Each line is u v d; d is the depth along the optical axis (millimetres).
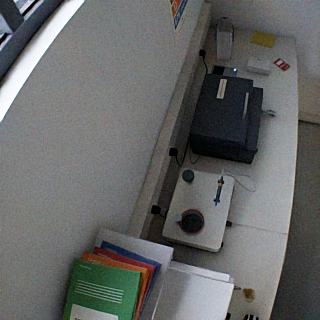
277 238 1038
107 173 734
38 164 457
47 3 446
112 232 709
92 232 707
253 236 1064
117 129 742
